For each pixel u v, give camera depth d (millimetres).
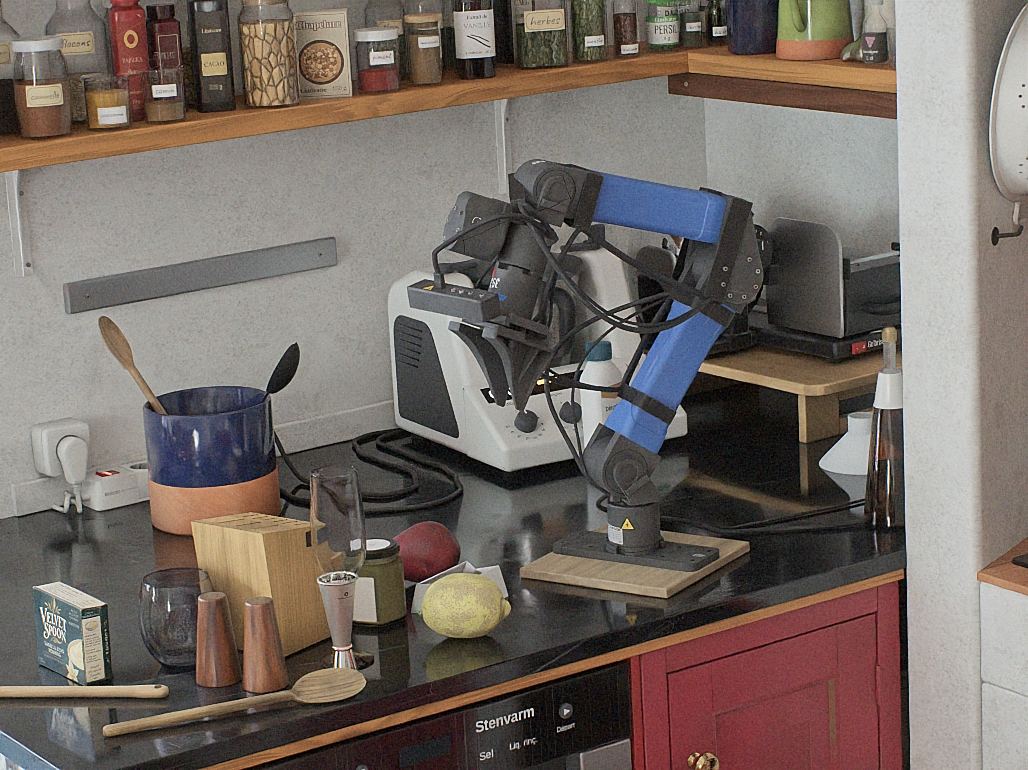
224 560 2856
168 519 3354
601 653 2883
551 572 3071
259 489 3357
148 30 3392
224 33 3402
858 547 3143
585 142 3984
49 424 3481
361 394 3803
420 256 3829
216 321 3635
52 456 3460
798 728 3095
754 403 3873
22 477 3489
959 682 3090
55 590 2847
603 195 2983
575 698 2888
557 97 3938
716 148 4111
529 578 3090
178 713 2670
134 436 3583
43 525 3432
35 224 3443
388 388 3831
